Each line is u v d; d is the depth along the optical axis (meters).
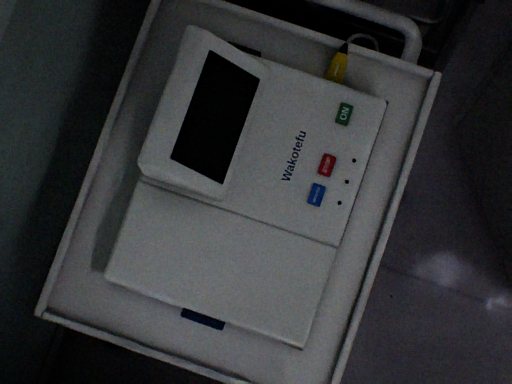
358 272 1.650
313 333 1.637
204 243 1.584
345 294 1.645
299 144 1.604
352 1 1.720
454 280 2.431
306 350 1.634
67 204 2.054
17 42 1.468
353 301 1.644
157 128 1.522
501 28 2.516
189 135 1.541
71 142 1.928
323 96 1.614
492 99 2.116
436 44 2.202
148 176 1.592
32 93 1.609
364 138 1.604
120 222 1.665
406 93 1.690
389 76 1.695
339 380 1.612
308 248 1.581
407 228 2.449
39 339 2.206
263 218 1.589
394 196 1.652
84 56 1.822
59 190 1.959
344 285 1.647
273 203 1.591
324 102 1.613
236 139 1.593
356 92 1.616
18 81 1.528
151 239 1.585
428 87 1.692
